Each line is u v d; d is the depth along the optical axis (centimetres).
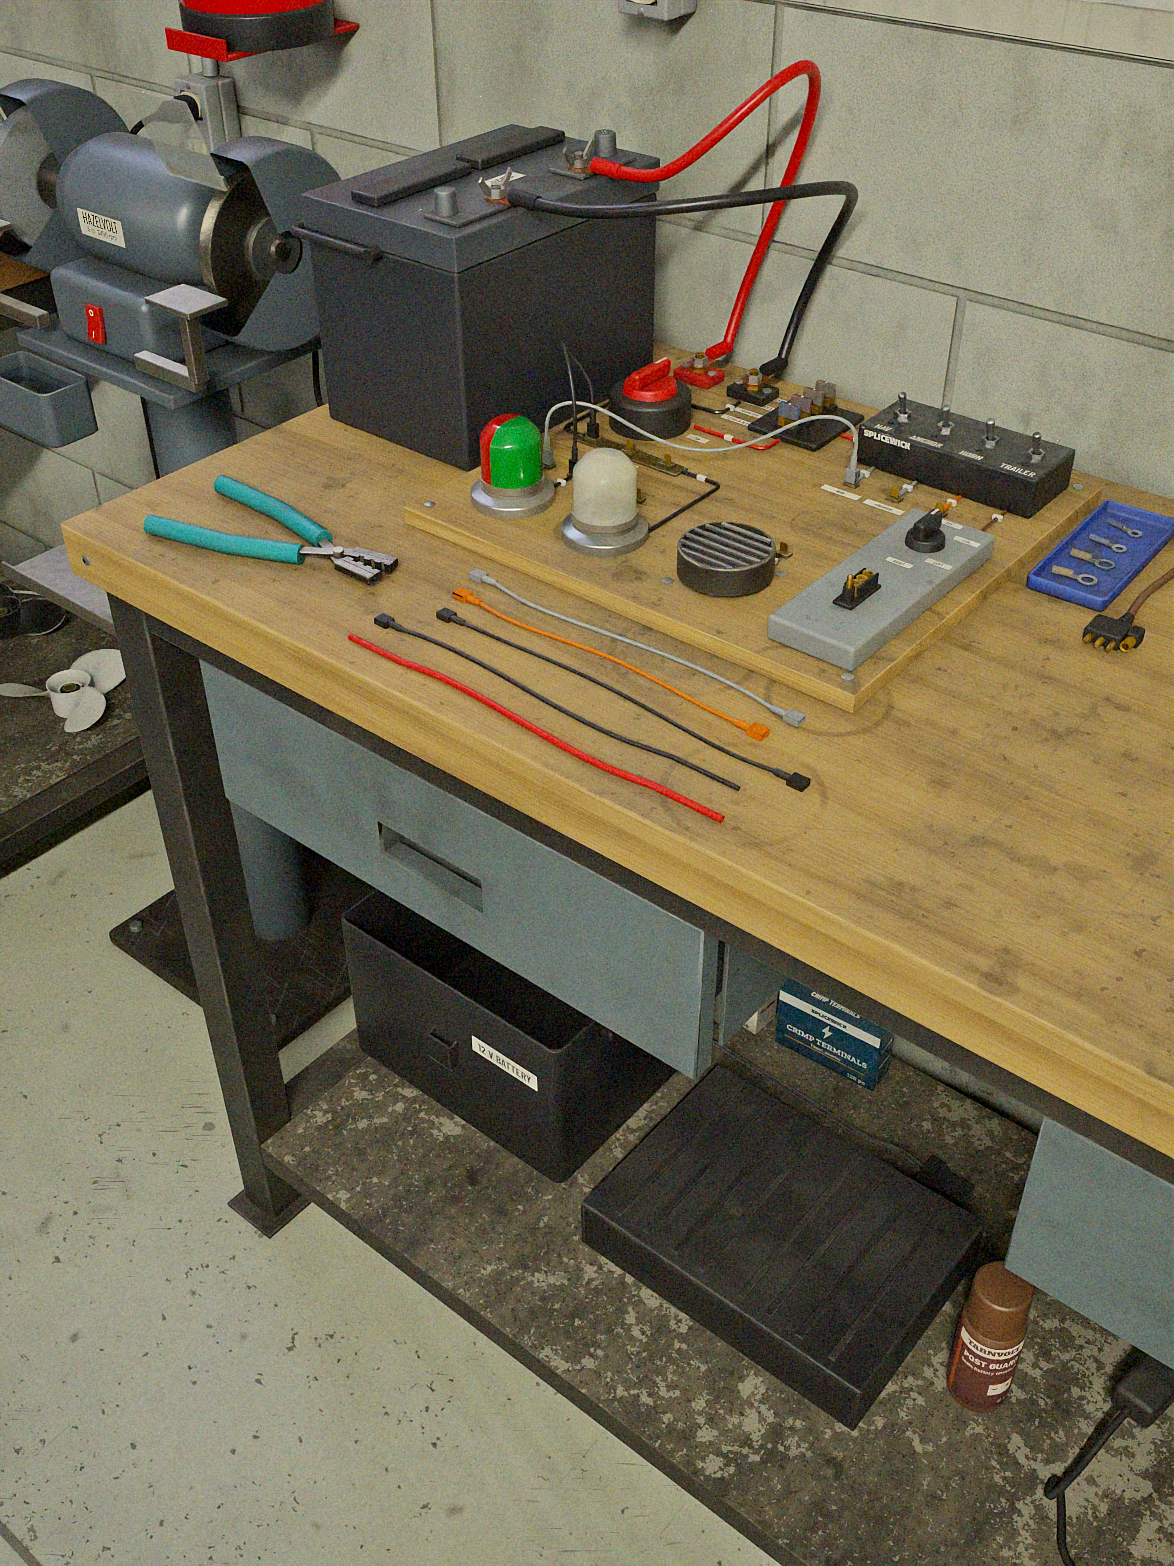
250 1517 150.8
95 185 149.7
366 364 131.9
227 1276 172.2
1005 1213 161.4
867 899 88.1
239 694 124.0
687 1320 151.8
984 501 121.8
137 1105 191.7
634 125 144.0
